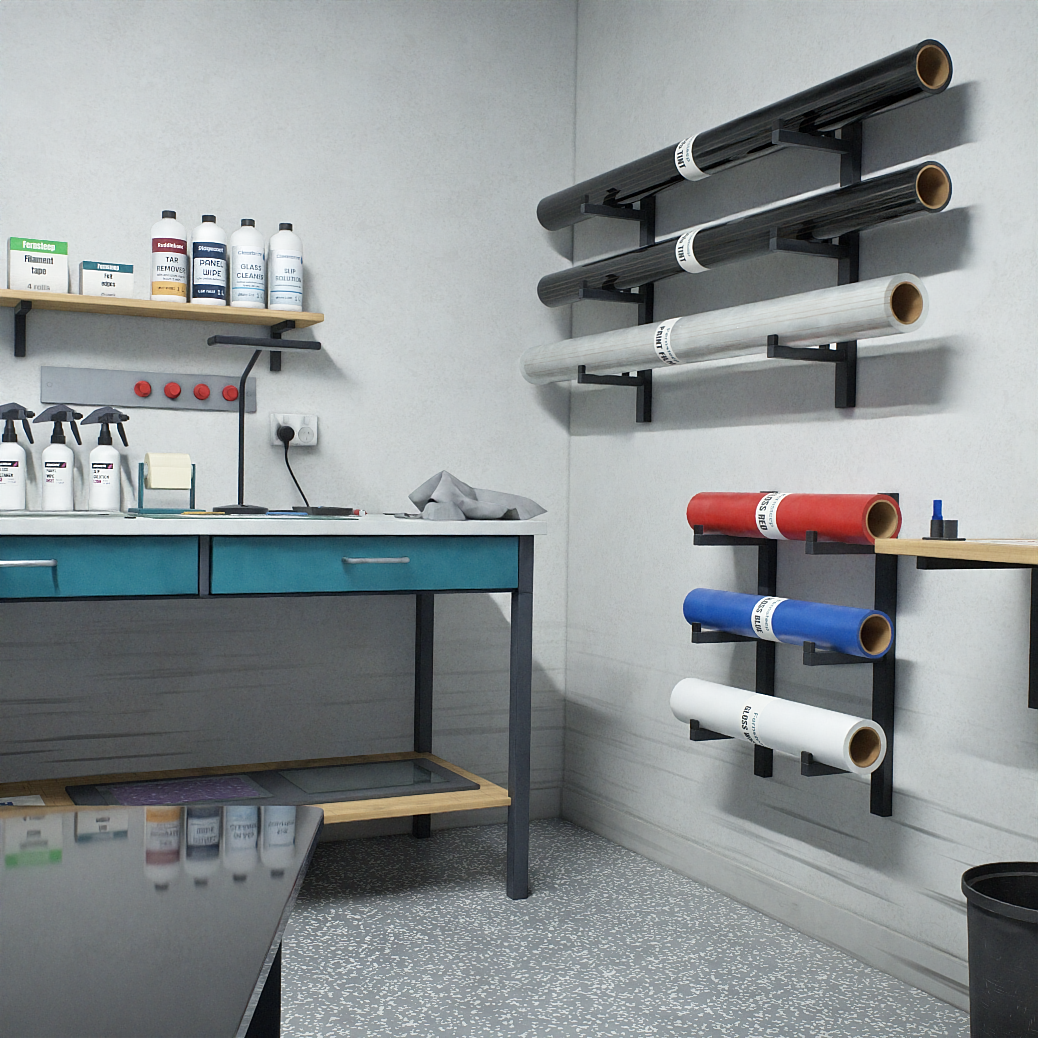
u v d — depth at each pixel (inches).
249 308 133.82
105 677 135.63
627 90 146.59
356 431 146.51
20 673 132.08
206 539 112.49
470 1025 96.71
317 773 133.80
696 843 133.88
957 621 102.34
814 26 118.04
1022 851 96.63
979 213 100.58
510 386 154.50
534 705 157.04
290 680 144.05
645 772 142.56
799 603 110.77
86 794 123.33
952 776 102.76
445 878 132.94
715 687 118.93
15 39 130.29
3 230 130.27
